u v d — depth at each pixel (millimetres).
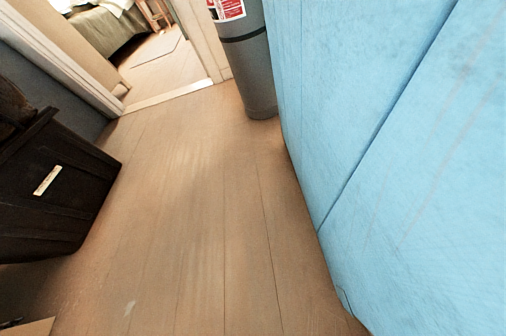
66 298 483
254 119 746
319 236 311
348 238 144
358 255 130
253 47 484
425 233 58
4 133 432
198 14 780
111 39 1982
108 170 725
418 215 59
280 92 333
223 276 410
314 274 366
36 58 819
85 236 592
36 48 794
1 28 715
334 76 94
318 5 92
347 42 74
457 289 51
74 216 563
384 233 85
